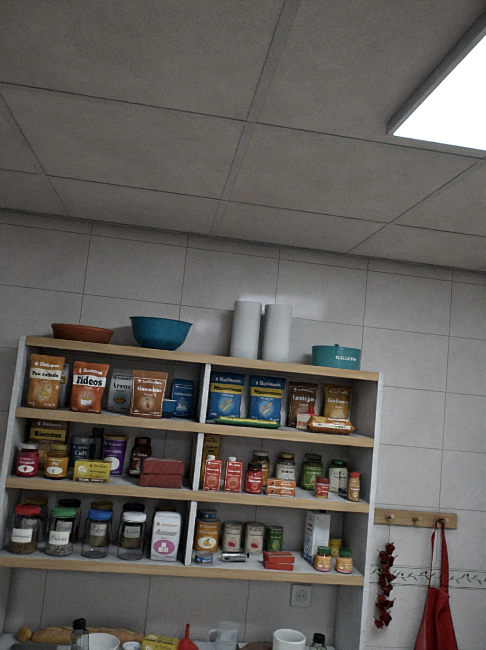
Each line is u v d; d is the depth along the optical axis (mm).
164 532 2060
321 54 1065
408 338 2534
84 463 2022
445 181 1604
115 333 2357
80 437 2196
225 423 2105
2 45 1138
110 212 2236
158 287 2400
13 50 1152
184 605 2294
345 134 1378
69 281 2351
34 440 2175
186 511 2252
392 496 2457
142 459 2069
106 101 1324
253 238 2412
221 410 2297
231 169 1666
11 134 1573
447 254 2367
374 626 2393
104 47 1110
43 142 1608
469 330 2579
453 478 2503
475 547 2487
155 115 1377
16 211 2334
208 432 2074
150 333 2127
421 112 1186
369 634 2387
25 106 1397
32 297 2324
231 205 2002
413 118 1214
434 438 2508
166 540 2057
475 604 2463
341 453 2443
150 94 1276
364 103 1226
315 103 1246
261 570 2059
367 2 913
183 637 2282
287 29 998
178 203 2039
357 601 2144
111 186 1918
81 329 2078
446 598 2355
